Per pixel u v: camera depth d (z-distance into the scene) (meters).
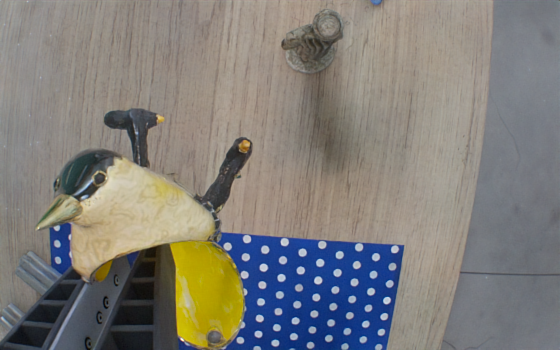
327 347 0.372
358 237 0.360
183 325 0.168
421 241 0.361
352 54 0.342
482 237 1.245
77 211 0.081
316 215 0.358
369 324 0.369
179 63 0.342
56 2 0.335
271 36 0.340
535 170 1.220
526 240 1.248
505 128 1.205
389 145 0.351
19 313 0.363
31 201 0.356
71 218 0.081
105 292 0.127
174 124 0.348
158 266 0.121
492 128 1.205
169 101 0.346
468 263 1.255
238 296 0.169
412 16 0.338
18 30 0.337
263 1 0.337
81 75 0.343
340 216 0.358
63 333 0.099
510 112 1.199
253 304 0.366
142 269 0.124
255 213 0.357
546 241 1.249
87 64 0.342
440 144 0.351
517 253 1.253
